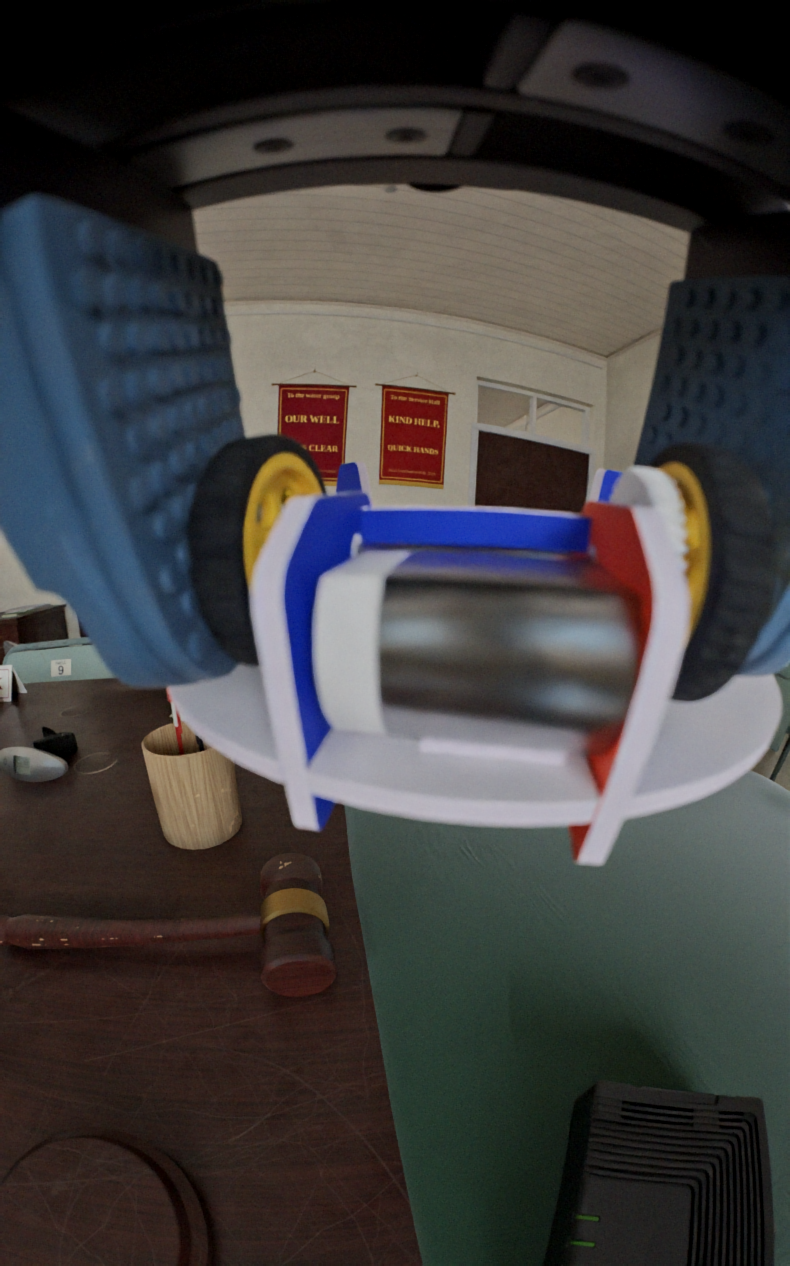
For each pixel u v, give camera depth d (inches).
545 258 57.50
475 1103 6.77
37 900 10.75
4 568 96.11
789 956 8.96
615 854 14.68
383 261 65.43
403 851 14.99
